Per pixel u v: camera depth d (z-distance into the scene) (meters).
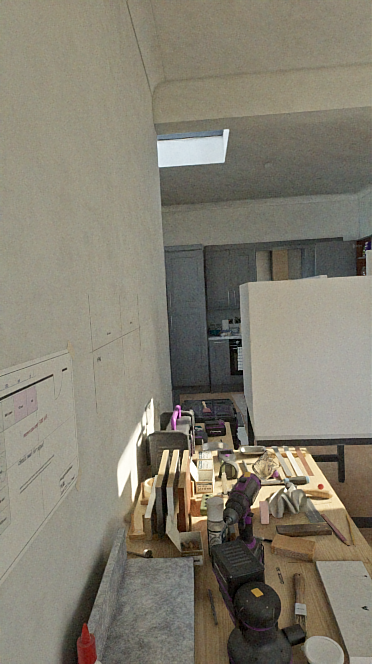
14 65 0.727
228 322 7.151
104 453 1.197
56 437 0.832
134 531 1.319
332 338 2.399
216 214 7.095
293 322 2.410
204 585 1.088
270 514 1.414
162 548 1.258
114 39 1.668
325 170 5.467
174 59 2.696
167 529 1.176
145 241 2.273
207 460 1.781
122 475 1.416
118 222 1.564
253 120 3.032
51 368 0.824
